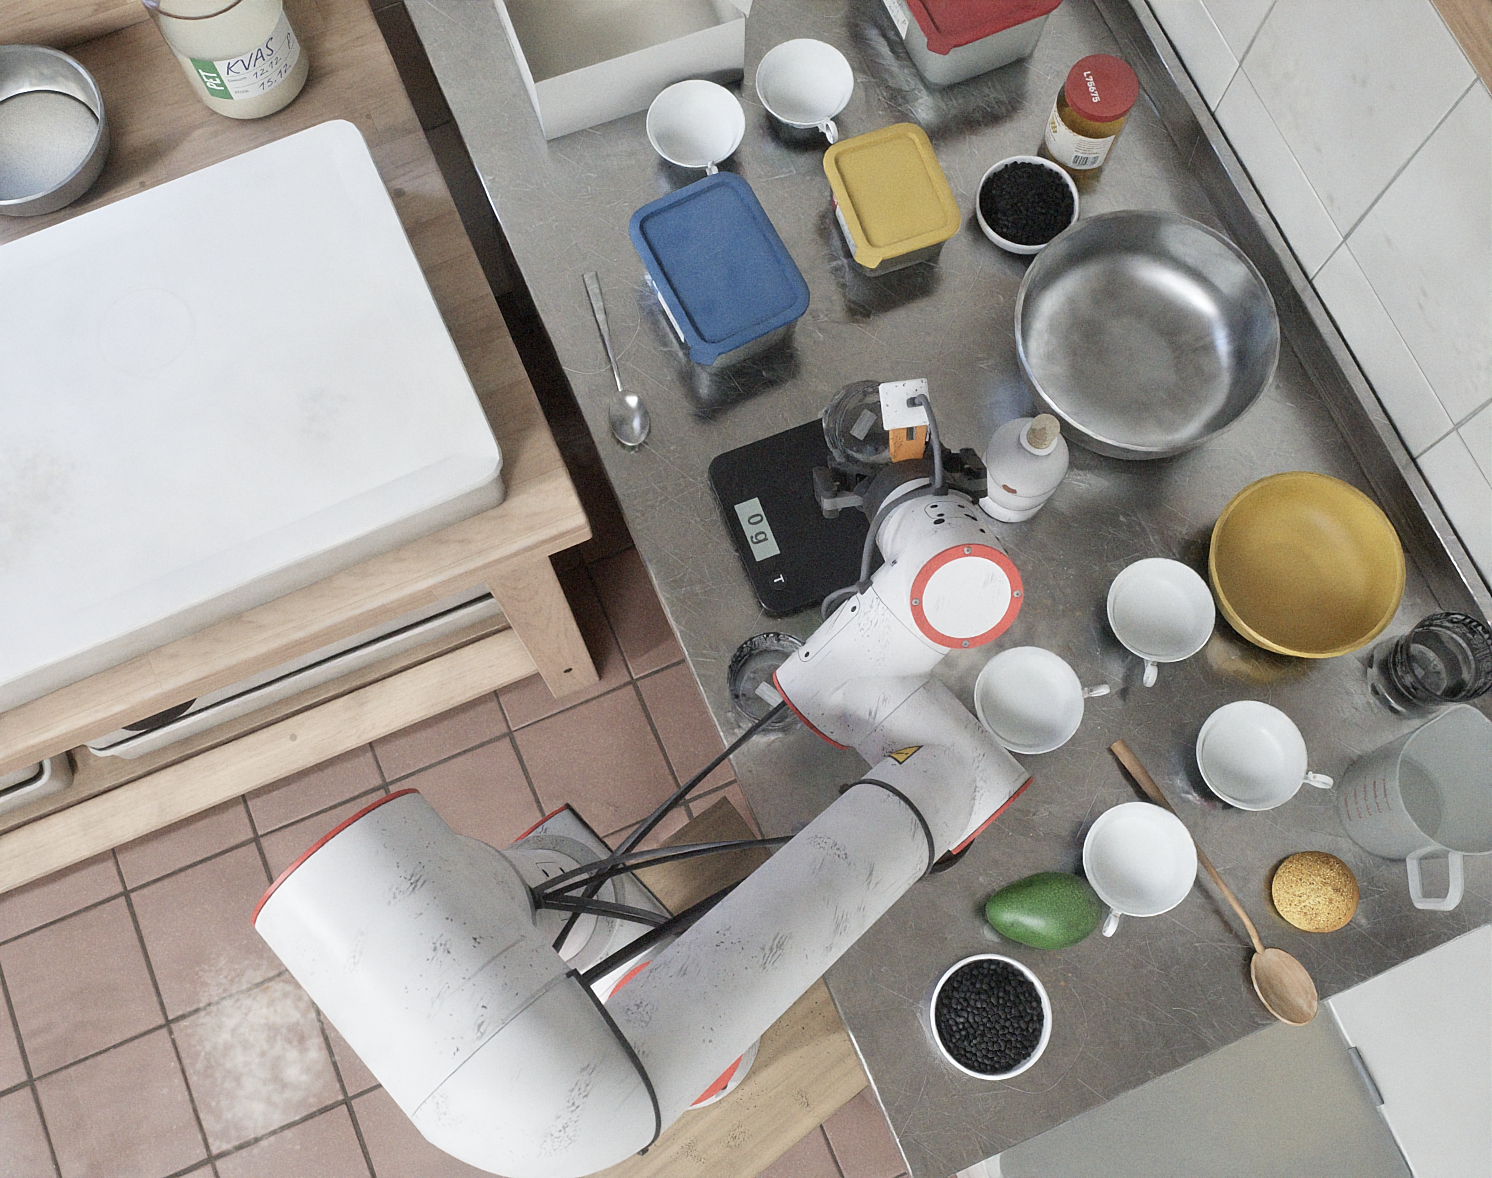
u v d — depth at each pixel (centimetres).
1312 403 146.3
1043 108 154.8
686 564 141.8
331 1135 211.1
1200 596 136.7
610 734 226.3
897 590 103.2
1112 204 151.9
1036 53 156.5
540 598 175.1
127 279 135.8
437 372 133.3
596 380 146.7
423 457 131.4
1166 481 144.1
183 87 152.8
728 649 139.6
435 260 147.8
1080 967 132.1
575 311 148.6
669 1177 133.4
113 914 219.0
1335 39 126.0
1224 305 145.2
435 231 148.6
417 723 226.7
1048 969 132.1
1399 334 134.1
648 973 85.6
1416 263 127.5
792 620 140.4
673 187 152.2
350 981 77.5
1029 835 135.2
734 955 86.4
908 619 102.8
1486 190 115.7
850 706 104.5
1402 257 129.0
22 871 200.9
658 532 142.6
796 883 91.2
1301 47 130.9
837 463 124.5
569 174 152.6
